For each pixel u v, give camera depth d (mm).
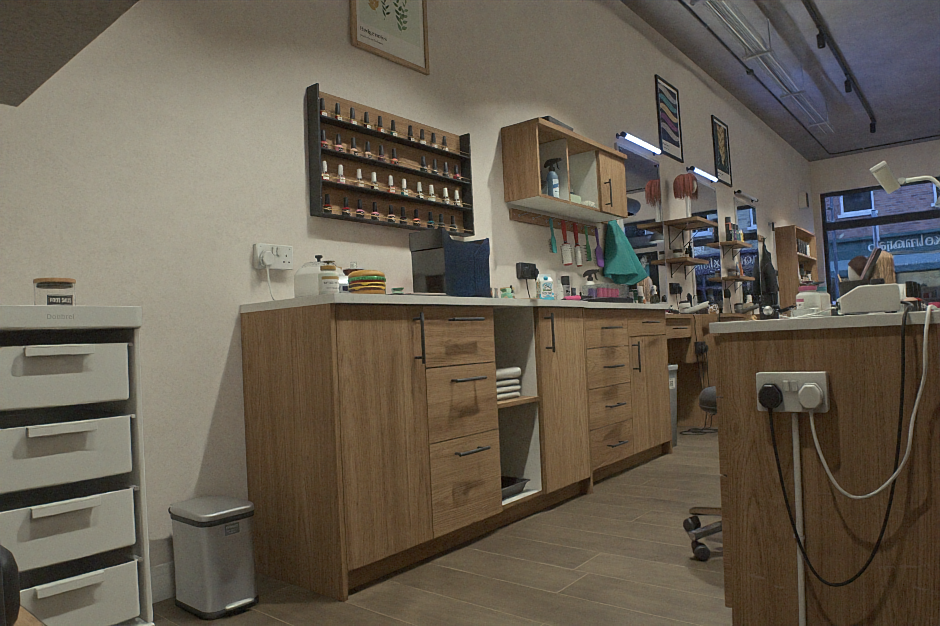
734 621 1504
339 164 2589
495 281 3357
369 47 2728
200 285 2108
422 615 1765
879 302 1344
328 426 1918
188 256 2081
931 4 4880
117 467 1453
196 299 2094
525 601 1829
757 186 7375
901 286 2039
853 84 6513
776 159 8181
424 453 2183
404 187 2821
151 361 1967
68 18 227
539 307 2779
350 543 1915
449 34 3185
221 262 2171
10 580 630
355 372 1972
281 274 2355
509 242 3474
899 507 1294
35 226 1733
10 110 1695
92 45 1872
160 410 1979
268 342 2109
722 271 6192
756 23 5196
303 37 2487
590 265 4153
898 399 1298
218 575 1791
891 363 1306
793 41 5548
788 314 7744
